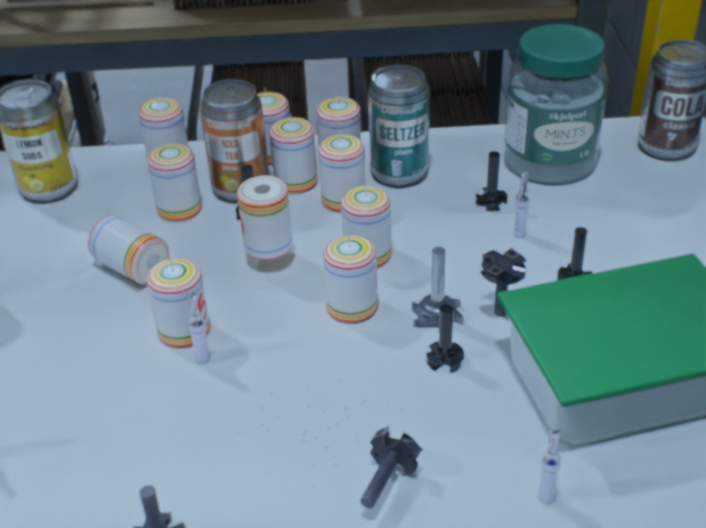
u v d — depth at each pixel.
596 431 0.862
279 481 0.830
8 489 0.833
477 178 1.159
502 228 1.085
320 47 1.332
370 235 1.010
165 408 0.897
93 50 1.317
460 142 1.219
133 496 0.823
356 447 0.856
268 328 0.974
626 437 0.856
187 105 2.786
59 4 1.362
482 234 1.078
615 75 1.725
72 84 2.070
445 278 1.024
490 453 0.847
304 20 1.307
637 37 1.596
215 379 0.923
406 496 0.815
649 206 1.108
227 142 1.080
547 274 1.024
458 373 0.920
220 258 1.060
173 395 0.909
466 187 1.146
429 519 0.797
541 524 0.791
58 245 1.085
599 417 0.874
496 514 0.799
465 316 0.979
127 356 0.950
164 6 1.349
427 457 0.845
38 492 0.830
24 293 1.025
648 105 1.149
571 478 0.824
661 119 1.141
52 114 1.090
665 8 1.227
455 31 1.328
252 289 1.019
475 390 0.903
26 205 1.144
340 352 0.945
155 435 0.873
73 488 0.832
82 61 1.326
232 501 0.816
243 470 0.840
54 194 1.137
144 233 1.016
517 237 1.071
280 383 0.917
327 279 0.955
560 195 1.129
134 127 2.704
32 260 1.066
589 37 1.095
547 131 1.096
